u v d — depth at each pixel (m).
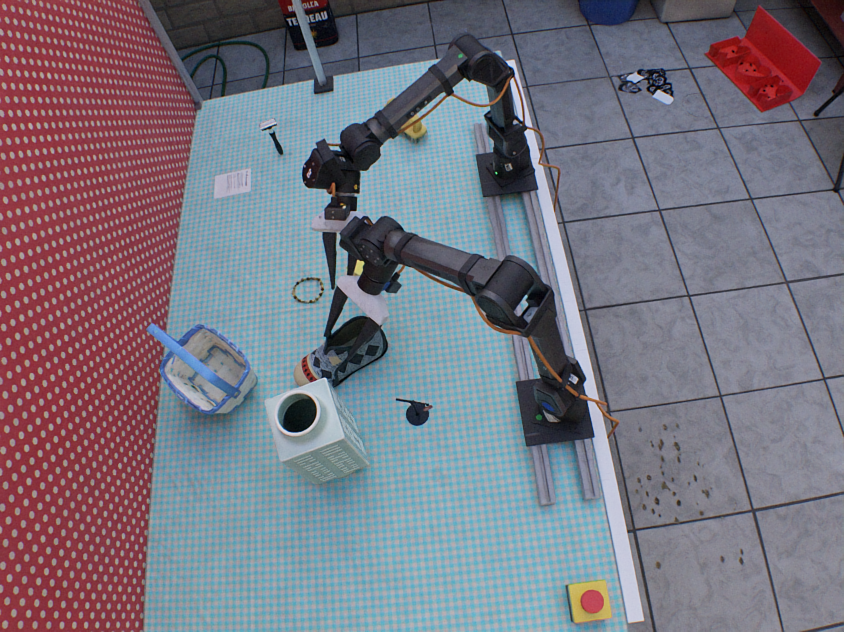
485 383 1.257
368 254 1.047
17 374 0.883
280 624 1.084
